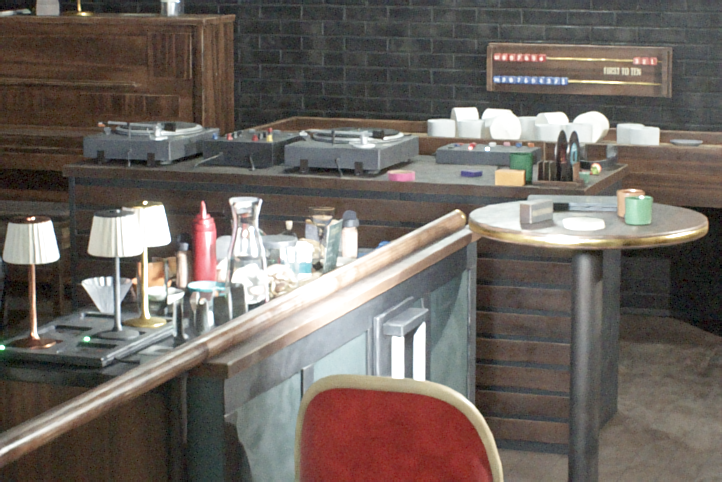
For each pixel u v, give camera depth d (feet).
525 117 27.920
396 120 29.096
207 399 11.622
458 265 16.178
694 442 21.410
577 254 15.262
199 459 11.702
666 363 25.262
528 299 20.787
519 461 20.700
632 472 20.257
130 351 12.577
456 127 27.914
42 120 29.942
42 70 29.814
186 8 30.106
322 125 29.450
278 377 12.401
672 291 28.191
